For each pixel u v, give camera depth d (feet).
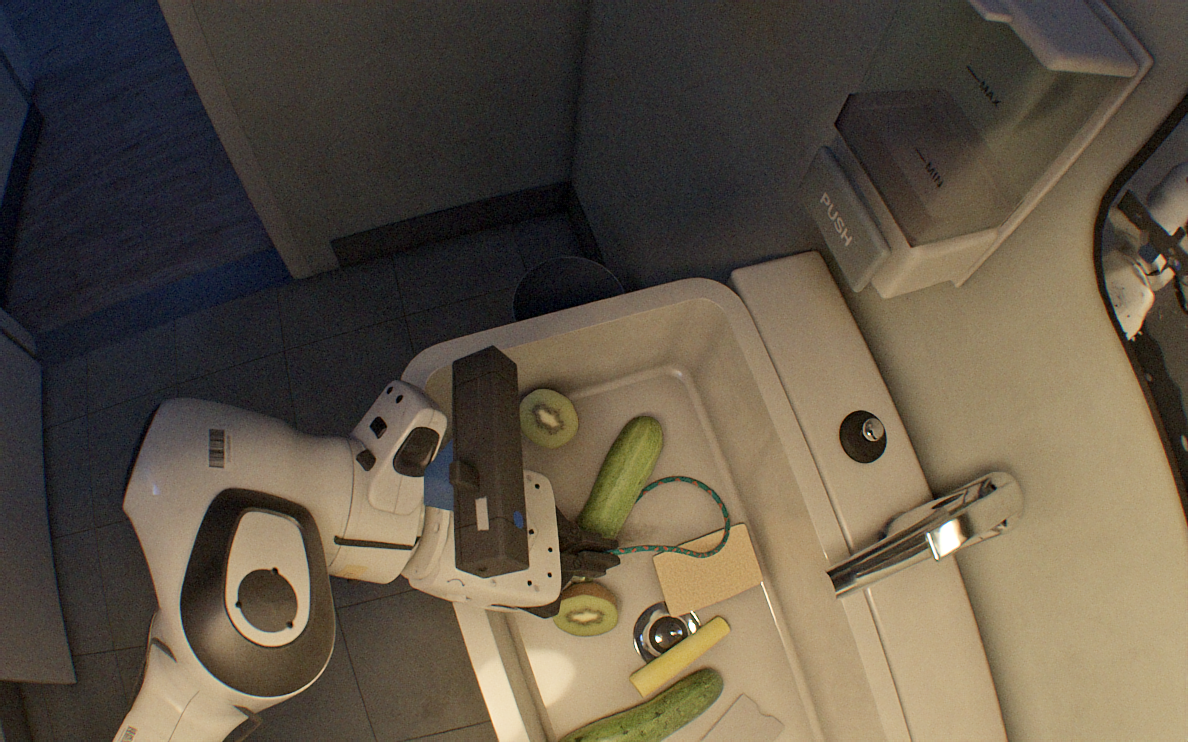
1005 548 1.483
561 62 3.909
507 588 1.401
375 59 3.399
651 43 2.872
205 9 2.605
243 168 3.749
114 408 4.489
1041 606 1.344
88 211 5.237
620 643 1.922
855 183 1.332
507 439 1.162
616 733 1.677
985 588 1.587
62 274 4.943
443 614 4.130
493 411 1.162
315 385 4.697
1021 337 1.307
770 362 1.879
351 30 3.144
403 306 4.991
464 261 5.175
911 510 1.614
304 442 1.215
